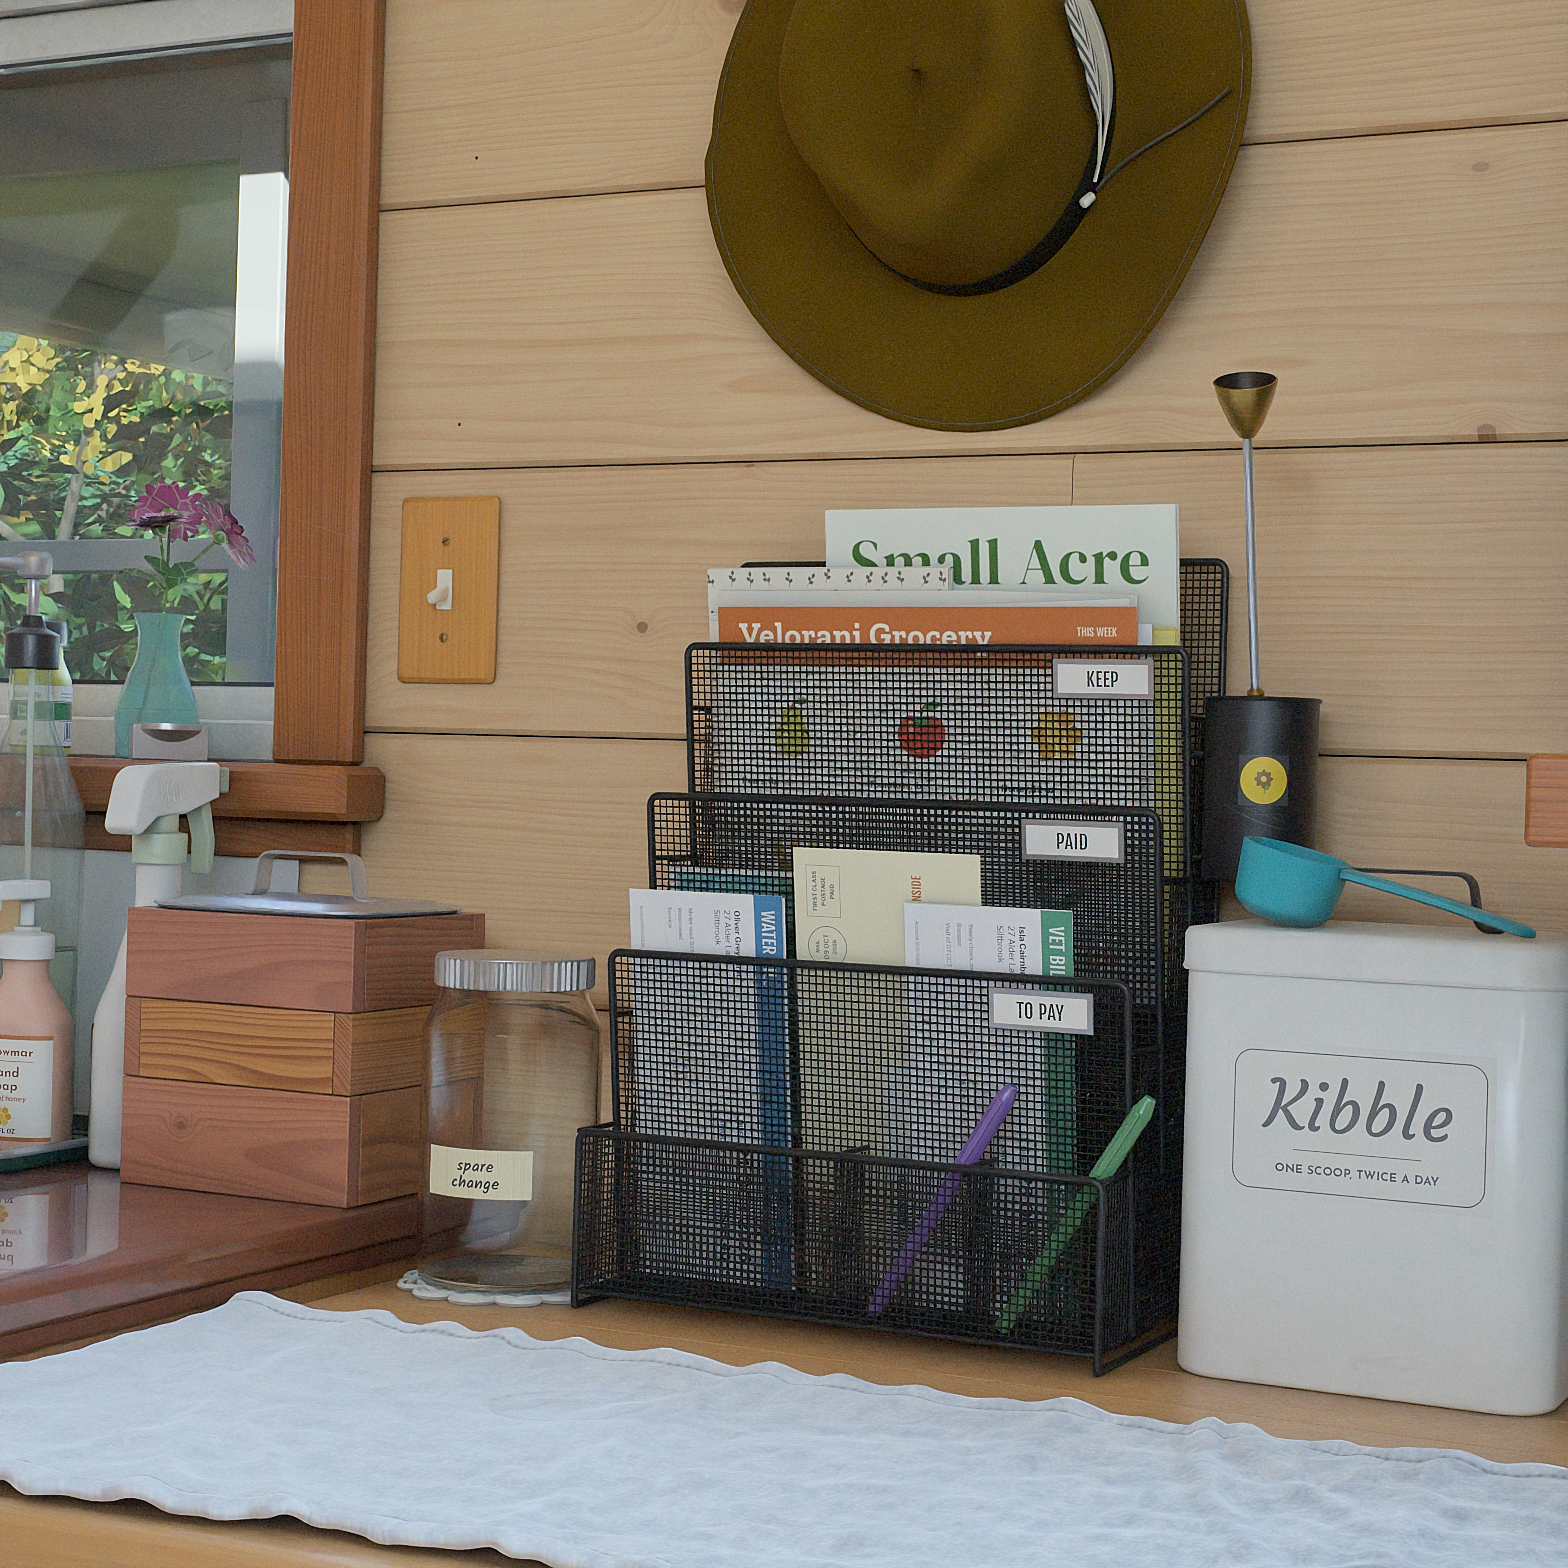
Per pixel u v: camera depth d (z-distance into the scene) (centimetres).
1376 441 148.1
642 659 167.7
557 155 170.8
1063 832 142.9
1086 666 146.5
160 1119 160.0
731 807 151.9
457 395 173.8
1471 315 145.7
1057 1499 110.1
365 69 175.0
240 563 191.7
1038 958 139.8
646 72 168.1
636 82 168.4
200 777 171.0
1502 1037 129.2
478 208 173.3
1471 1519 108.9
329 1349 132.5
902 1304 145.1
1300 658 149.6
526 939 171.2
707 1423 121.2
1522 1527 107.8
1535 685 144.0
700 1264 150.3
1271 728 142.5
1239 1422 126.4
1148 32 152.1
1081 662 146.6
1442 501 146.3
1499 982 129.1
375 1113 156.5
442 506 173.5
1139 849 141.6
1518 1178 129.0
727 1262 144.1
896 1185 145.4
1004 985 140.8
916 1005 142.8
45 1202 153.4
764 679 155.5
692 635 166.2
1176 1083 146.8
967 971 141.2
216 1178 158.2
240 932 157.6
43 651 176.2
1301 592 149.6
